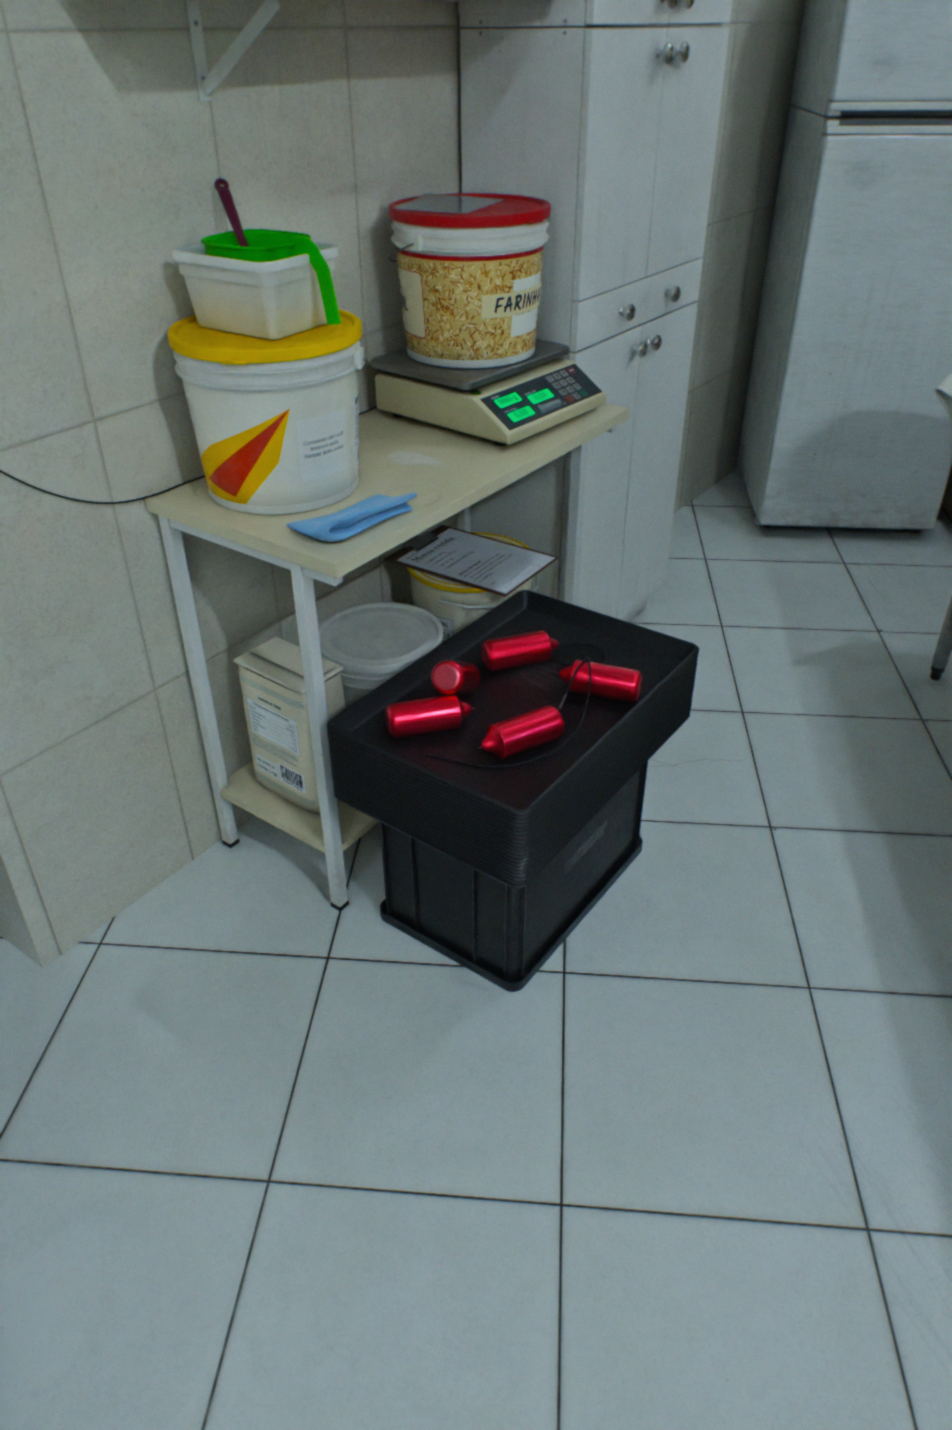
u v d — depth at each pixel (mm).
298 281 1524
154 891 2057
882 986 1838
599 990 1836
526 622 2037
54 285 1468
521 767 1639
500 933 1784
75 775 1802
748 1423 1266
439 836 1645
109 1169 1556
